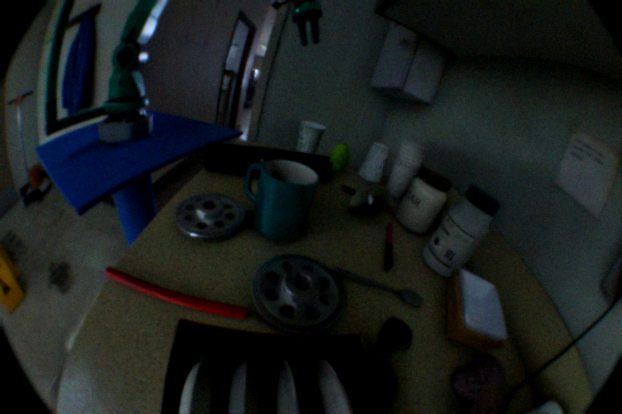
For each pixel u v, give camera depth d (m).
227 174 0.406
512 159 0.304
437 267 0.312
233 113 3.495
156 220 0.238
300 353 0.132
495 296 0.225
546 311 0.154
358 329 0.199
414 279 0.292
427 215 0.391
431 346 0.190
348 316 0.212
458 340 0.194
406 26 0.434
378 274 0.284
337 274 0.265
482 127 0.395
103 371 0.064
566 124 0.161
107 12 0.410
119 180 0.239
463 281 0.238
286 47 0.816
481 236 0.261
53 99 0.127
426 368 0.163
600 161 0.092
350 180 0.571
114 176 0.241
